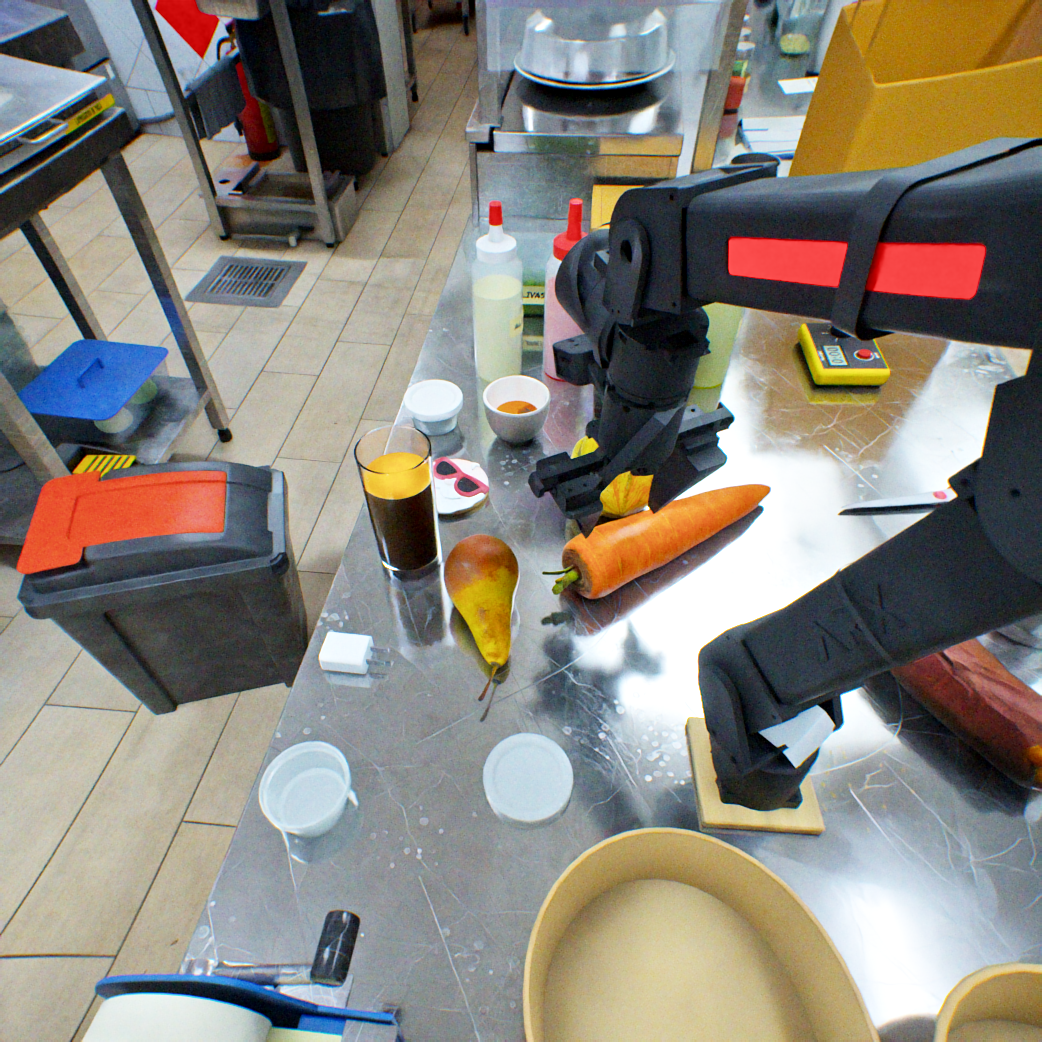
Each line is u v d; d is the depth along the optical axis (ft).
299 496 6.683
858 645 1.141
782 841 1.683
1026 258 0.762
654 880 1.596
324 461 7.023
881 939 1.560
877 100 2.652
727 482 2.502
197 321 8.781
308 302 9.073
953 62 3.322
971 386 2.833
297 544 6.269
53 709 5.234
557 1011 1.442
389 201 11.055
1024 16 3.243
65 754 5.000
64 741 5.065
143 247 5.800
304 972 1.231
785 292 1.046
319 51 9.638
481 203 3.931
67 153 4.814
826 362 2.834
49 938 4.283
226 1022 1.213
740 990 1.466
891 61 3.322
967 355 2.971
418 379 2.958
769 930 1.497
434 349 3.107
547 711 1.909
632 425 1.606
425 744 1.852
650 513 2.167
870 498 2.435
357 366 8.117
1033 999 1.414
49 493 4.352
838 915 1.585
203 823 4.653
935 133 2.712
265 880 1.644
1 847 4.624
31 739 5.086
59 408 5.979
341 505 6.593
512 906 1.595
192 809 4.711
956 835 1.699
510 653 2.034
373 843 1.690
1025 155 0.849
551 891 1.411
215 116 9.736
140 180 11.519
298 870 1.655
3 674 5.446
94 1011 4.052
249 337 8.538
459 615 2.129
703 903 1.566
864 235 0.897
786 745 1.545
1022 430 0.755
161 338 8.529
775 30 5.959
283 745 1.860
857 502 2.423
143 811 4.716
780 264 1.043
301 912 1.598
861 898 1.608
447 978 1.510
